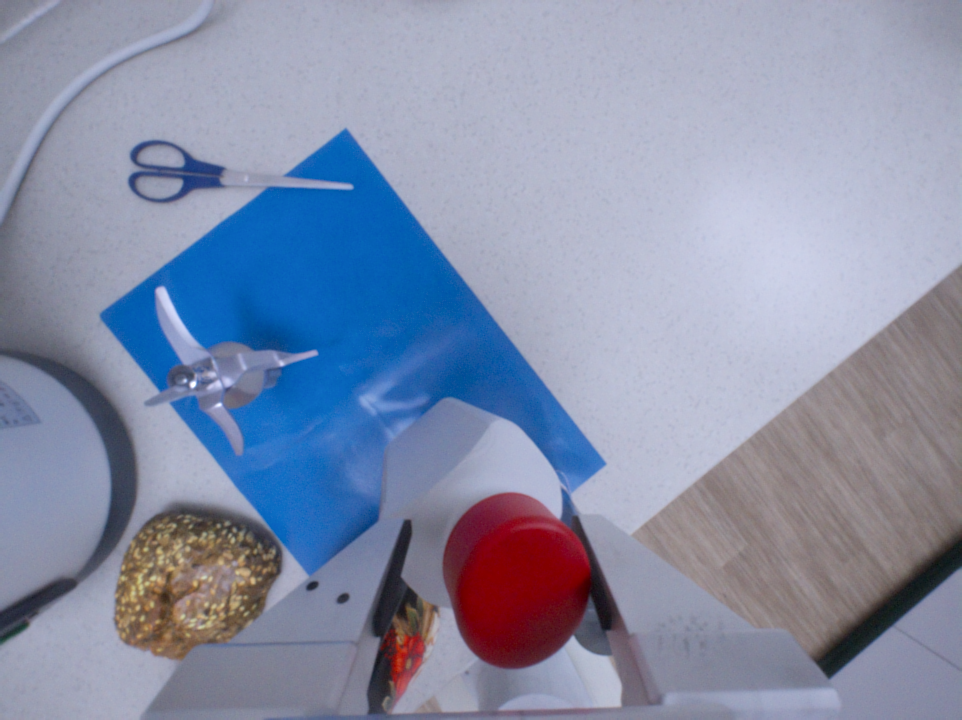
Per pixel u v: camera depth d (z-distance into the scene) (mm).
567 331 295
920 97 308
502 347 292
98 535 257
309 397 285
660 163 298
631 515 298
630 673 62
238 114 284
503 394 292
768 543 1234
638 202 298
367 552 88
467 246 292
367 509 287
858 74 305
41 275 278
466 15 291
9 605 217
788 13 303
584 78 296
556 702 366
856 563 1247
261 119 285
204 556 254
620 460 297
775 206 302
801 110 303
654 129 298
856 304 306
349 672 59
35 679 278
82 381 272
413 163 290
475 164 292
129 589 244
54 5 278
